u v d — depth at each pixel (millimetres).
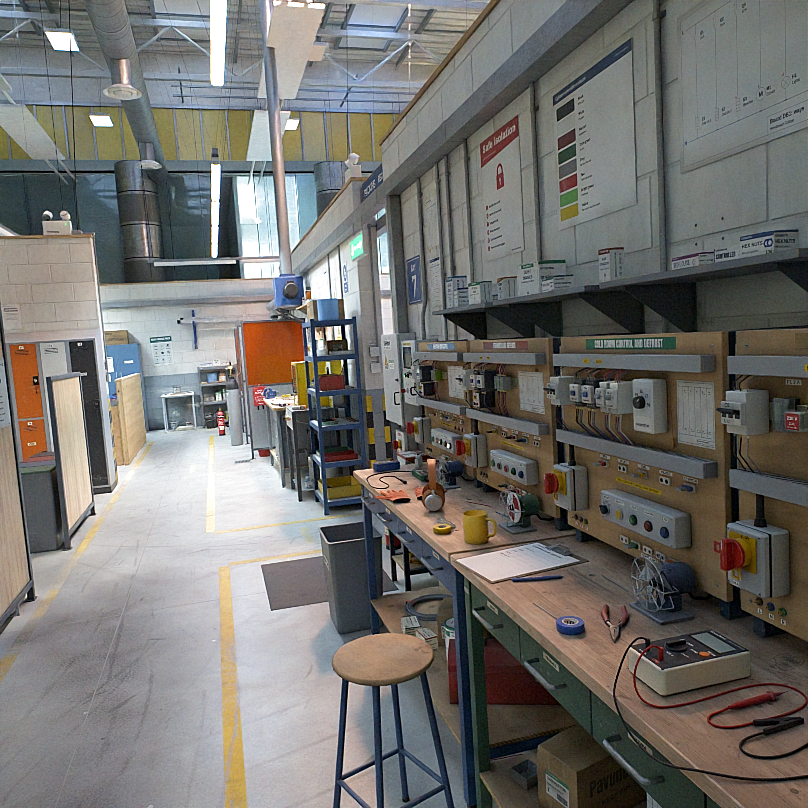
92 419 7752
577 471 2018
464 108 3141
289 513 6387
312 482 7025
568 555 2019
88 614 4196
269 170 16548
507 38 2879
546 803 1921
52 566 5219
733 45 1690
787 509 1318
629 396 1734
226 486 7828
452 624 2800
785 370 1245
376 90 17221
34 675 3428
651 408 1633
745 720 1145
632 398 1737
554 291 2168
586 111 2345
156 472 9045
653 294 1875
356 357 6194
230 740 2747
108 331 13267
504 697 2486
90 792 2477
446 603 3108
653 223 2061
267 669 3332
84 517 6319
